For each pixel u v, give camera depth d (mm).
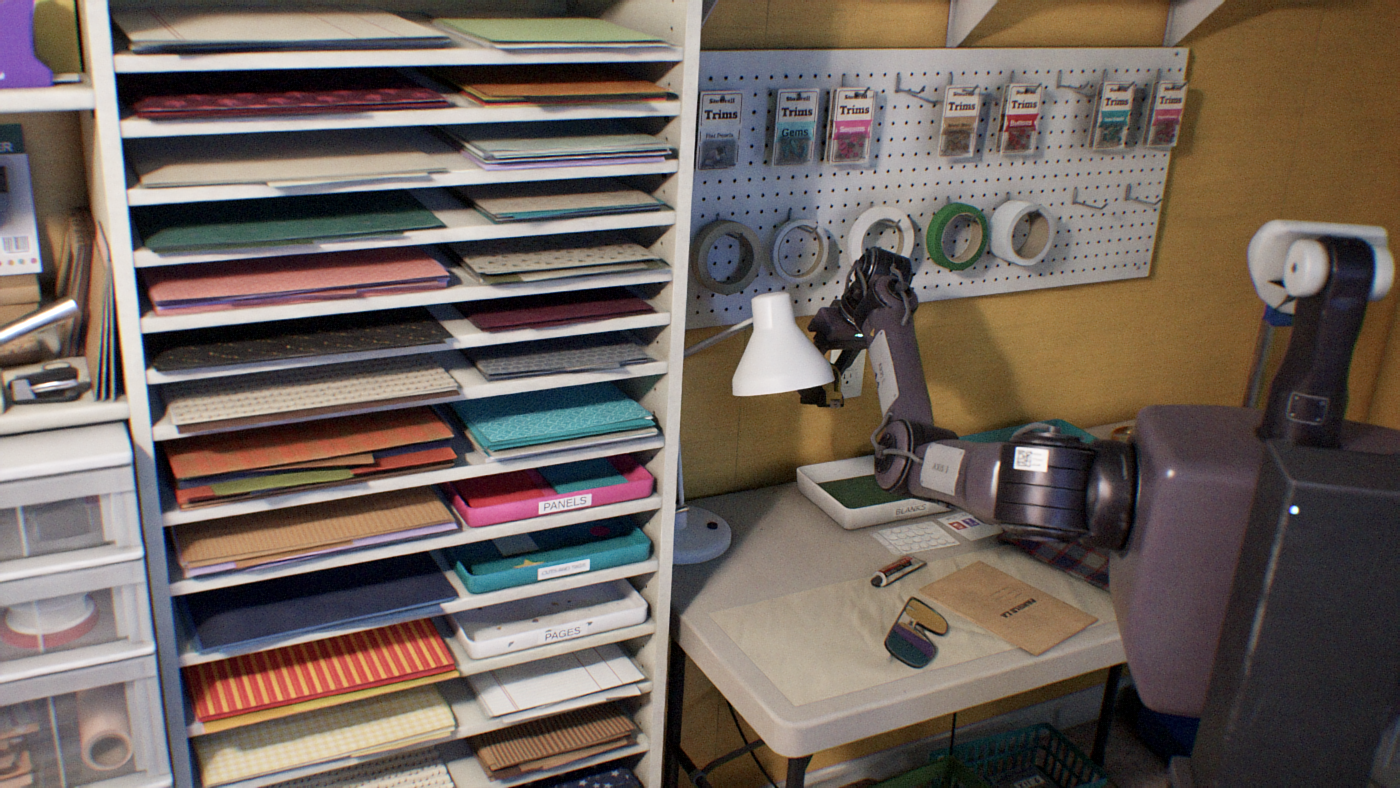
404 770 1741
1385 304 2873
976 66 2099
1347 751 1146
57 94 1215
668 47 1482
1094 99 2238
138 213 1417
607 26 1567
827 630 1800
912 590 1913
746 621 1811
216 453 1441
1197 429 1272
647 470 1732
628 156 1507
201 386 1460
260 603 1574
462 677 1792
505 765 1738
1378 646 1105
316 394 1455
